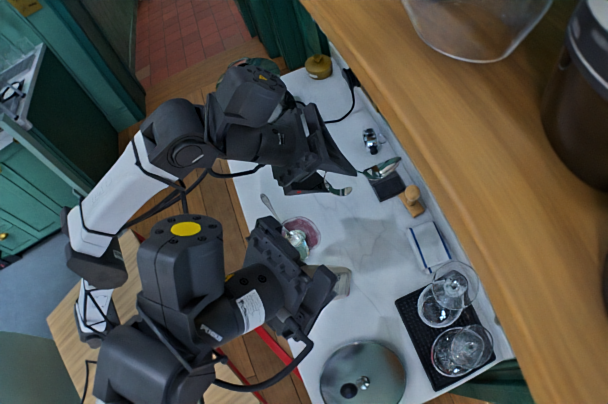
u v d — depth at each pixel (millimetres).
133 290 787
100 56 1834
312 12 246
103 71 1928
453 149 162
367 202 824
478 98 172
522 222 140
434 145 164
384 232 785
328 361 680
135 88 2341
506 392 630
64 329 766
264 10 2049
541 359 113
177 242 254
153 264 241
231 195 1972
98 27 1864
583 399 102
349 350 683
